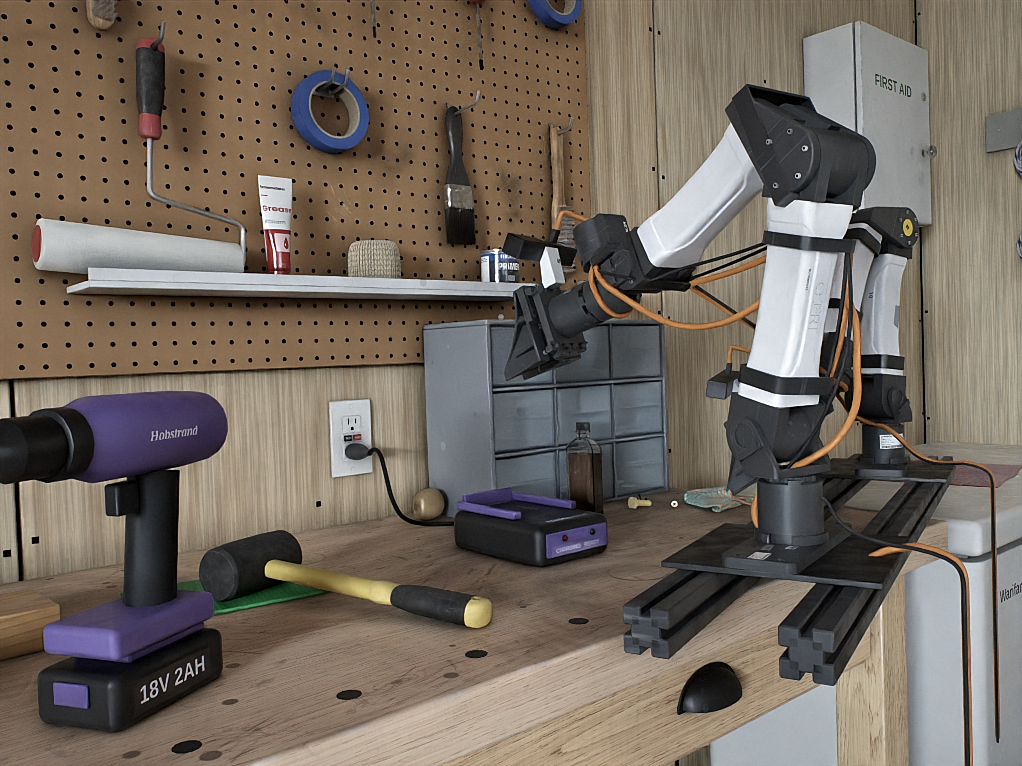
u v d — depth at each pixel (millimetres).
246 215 1185
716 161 882
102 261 998
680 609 707
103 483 1087
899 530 943
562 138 1547
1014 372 2391
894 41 2145
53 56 1030
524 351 1118
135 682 594
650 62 1774
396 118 1344
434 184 1391
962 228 2478
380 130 1325
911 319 2532
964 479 1759
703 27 1890
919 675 1422
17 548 1026
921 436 2572
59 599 933
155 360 1106
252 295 1164
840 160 778
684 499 1376
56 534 1052
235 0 1176
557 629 773
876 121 2084
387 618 824
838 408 2260
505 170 1488
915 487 1246
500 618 811
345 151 1286
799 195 785
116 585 985
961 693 1372
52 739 580
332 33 1272
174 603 647
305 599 899
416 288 1250
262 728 585
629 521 1250
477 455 1273
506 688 666
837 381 820
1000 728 1404
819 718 1564
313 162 1251
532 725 684
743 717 964
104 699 581
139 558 643
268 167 1206
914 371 2544
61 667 603
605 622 788
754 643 978
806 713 1584
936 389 2554
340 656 722
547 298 1110
